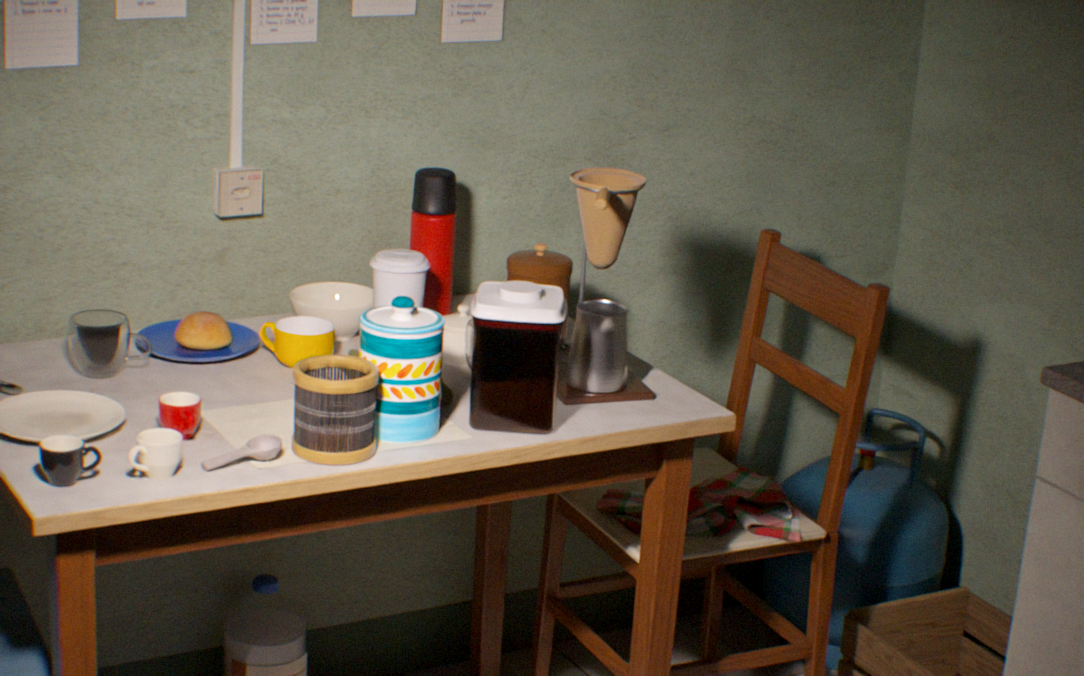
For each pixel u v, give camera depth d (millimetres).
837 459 3444
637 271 3773
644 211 3736
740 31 3713
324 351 3112
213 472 2708
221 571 3522
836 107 3888
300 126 3320
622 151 3666
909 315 4081
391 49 3359
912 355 4088
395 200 3459
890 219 4055
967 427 3964
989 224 3837
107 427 2805
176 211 3256
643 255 3768
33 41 3030
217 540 2744
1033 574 3210
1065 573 3143
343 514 2836
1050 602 3181
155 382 3026
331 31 3292
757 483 3599
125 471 2689
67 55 3065
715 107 3741
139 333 3179
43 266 3167
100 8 3075
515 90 3509
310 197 3373
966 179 3879
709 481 3619
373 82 3362
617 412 3041
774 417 4068
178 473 2696
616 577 3768
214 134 3245
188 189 3254
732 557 3409
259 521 2769
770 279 3648
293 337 3088
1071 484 3110
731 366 3966
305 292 3320
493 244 3590
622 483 3591
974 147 3847
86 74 3099
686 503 3133
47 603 3365
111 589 3420
